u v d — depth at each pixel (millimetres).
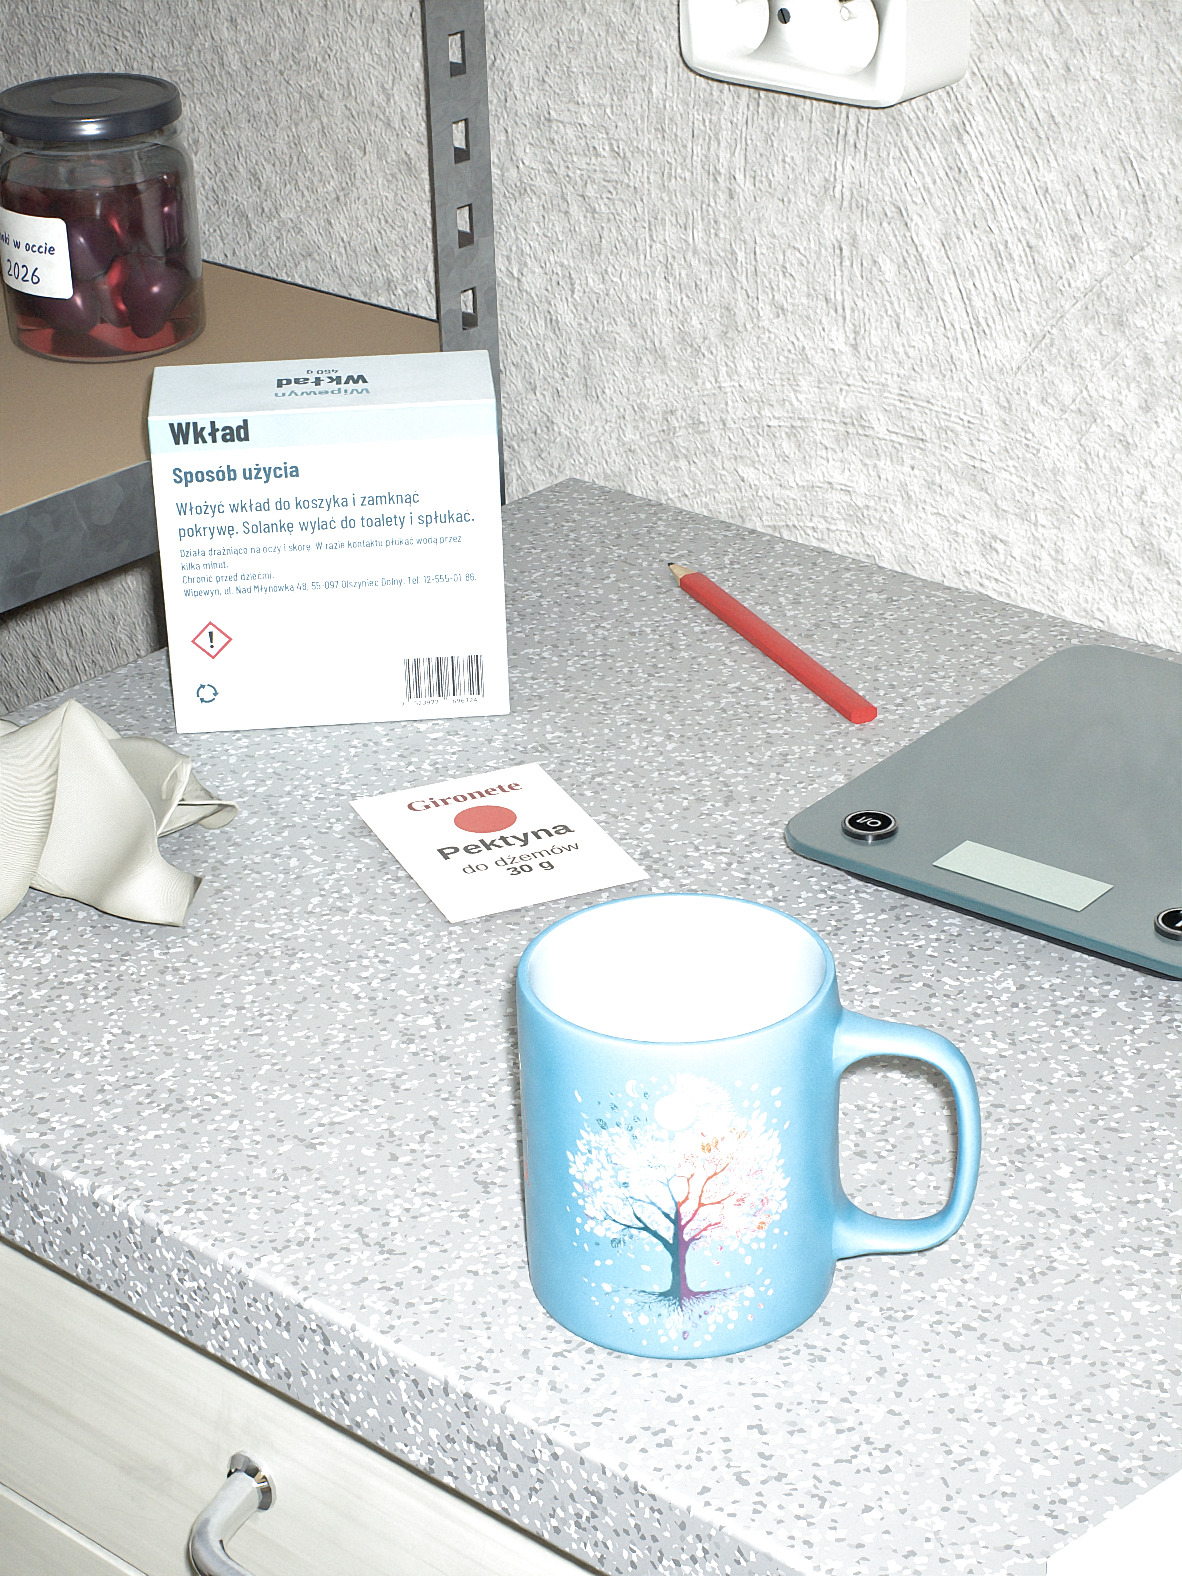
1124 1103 1010
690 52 1328
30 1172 1005
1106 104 1257
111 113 1417
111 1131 1013
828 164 1358
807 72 1291
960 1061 886
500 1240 952
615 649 1336
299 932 1125
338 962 1105
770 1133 871
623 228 1449
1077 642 1328
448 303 1454
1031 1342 900
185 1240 960
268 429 1221
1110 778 1171
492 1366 897
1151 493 1306
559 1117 877
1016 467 1347
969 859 1117
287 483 1231
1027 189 1295
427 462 1232
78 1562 1134
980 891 1097
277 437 1223
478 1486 902
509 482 1555
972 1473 850
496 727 1271
